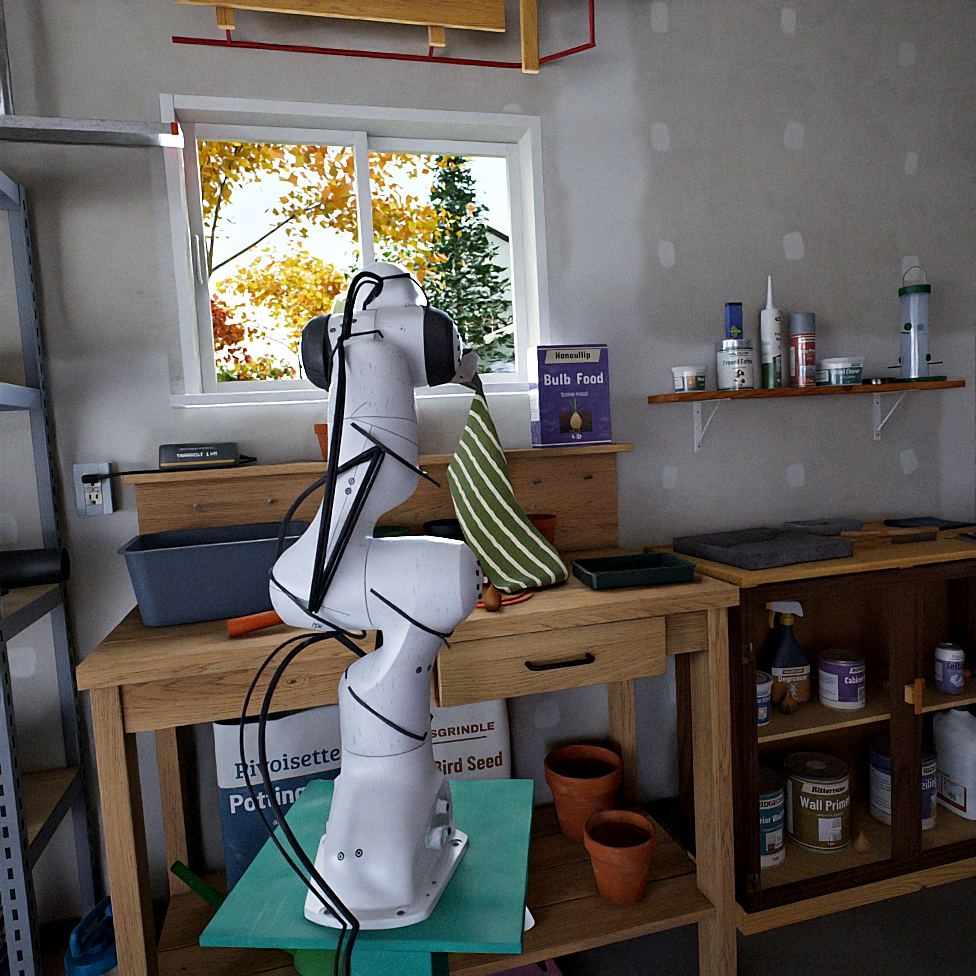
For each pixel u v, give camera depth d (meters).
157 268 1.637
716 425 2.029
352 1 1.591
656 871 1.634
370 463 0.830
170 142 1.588
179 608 1.351
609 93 1.883
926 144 2.146
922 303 2.181
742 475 2.062
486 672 1.318
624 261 1.925
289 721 1.559
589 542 1.930
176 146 1.609
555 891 1.583
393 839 0.793
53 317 1.590
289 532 1.653
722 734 1.473
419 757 0.861
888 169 2.118
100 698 1.168
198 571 1.348
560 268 1.881
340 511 0.838
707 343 2.005
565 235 1.879
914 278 2.167
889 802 1.921
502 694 1.329
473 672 1.312
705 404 2.016
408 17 1.625
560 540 1.909
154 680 1.159
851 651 1.861
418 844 0.805
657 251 1.948
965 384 2.038
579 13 1.848
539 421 1.767
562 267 1.882
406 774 0.846
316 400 1.714
